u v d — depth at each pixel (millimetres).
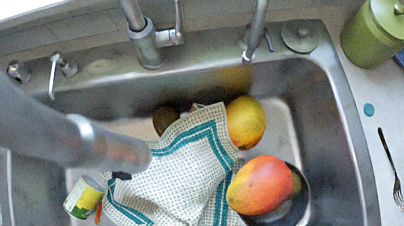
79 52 474
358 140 391
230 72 483
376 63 413
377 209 331
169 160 492
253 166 439
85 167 124
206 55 467
